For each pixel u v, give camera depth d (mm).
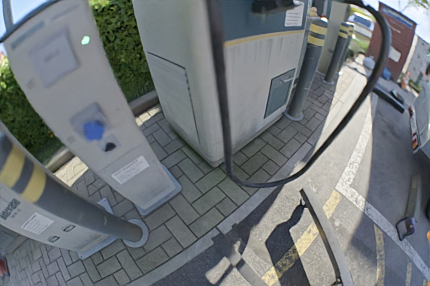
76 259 635
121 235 630
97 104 375
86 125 341
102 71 352
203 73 544
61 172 1084
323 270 609
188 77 607
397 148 1083
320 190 942
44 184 273
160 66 741
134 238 737
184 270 689
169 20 460
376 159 1038
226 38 483
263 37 587
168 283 632
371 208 787
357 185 922
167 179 882
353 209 817
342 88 1747
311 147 1171
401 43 1473
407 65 1867
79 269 591
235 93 717
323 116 1392
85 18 225
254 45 593
